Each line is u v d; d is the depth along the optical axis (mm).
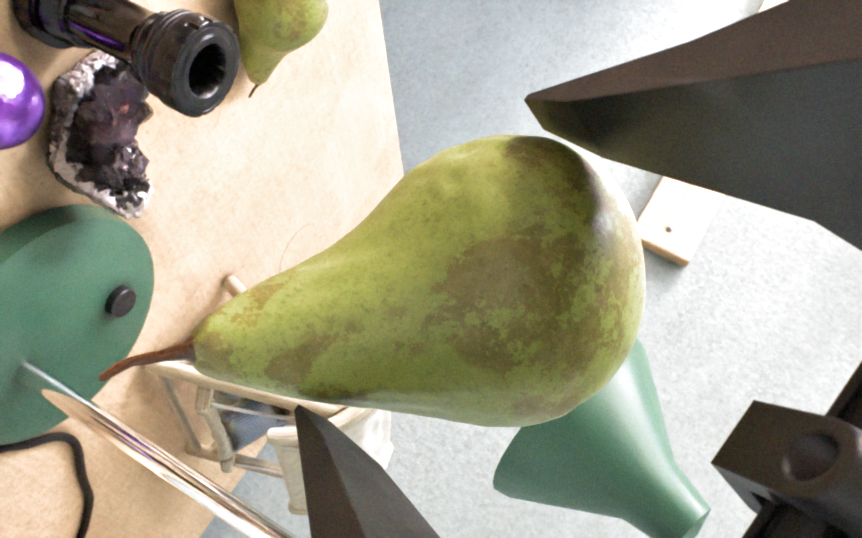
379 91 719
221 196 574
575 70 1127
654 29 1153
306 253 742
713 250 991
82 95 397
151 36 331
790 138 120
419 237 150
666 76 126
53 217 424
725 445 101
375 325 146
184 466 408
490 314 145
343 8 601
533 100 156
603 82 140
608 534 849
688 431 893
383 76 712
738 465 95
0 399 434
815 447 87
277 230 672
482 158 154
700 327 947
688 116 129
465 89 1121
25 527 551
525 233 144
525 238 144
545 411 158
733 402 905
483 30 1168
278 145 610
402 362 148
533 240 144
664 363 930
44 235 413
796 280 968
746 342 936
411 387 151
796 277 970
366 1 626
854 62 99
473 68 1137
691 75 122
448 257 146
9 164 396
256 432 679
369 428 611
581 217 147
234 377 147
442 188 153
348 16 612
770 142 124
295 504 668
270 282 152
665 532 420
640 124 139
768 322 946
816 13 109
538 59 1139
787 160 126
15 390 441
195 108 351
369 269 149
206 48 360
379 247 152
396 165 835
